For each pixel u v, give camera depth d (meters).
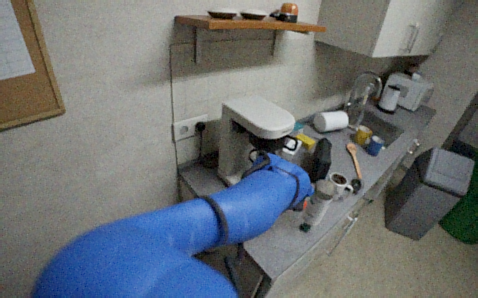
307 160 1.123
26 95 0.487
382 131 1.667
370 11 0.827
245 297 0.867
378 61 1.789
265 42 0.908
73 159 0.669
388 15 0.799
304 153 1.171
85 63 0.554
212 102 0.913
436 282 1.429
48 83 0.509
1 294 0.709
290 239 0.750
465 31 1.686
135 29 0.590
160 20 0.619
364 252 1.659
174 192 1.063
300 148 1.205
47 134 0.579
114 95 0.656
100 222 0.869
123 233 0.121
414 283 1.431
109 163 0.766
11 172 0.556
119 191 0.856
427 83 1.834
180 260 0.114
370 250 1.674
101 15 0.515
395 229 1.803
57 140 0.607
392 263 1.574
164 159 0.921
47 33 0.459
